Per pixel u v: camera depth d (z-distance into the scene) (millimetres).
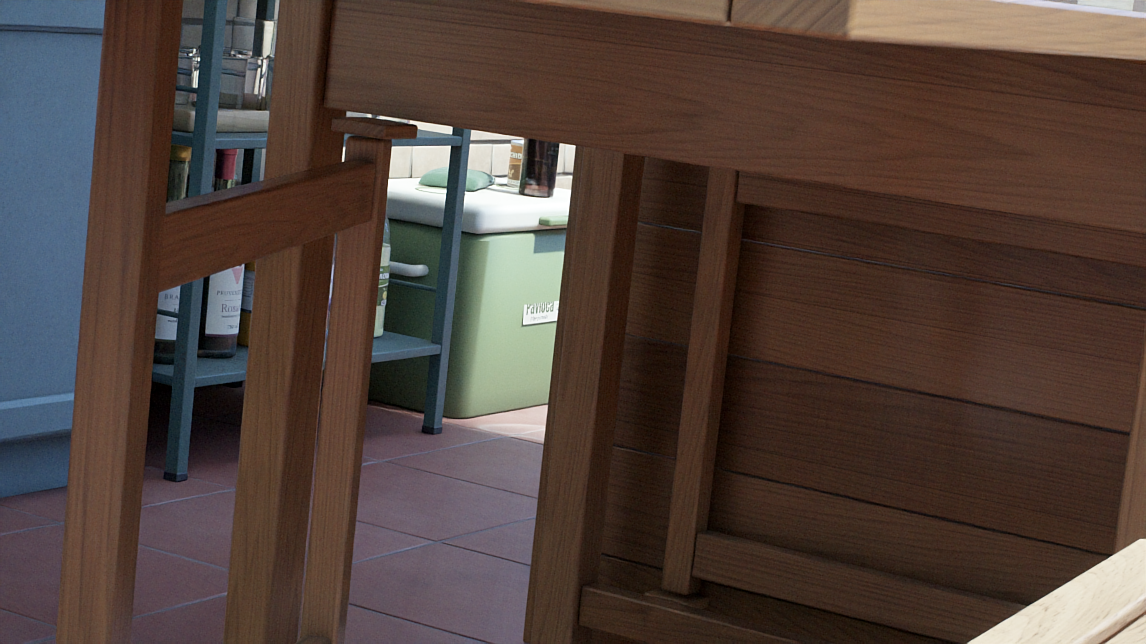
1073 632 1126
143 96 1297
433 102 1841
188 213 1397
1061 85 1583
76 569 1338
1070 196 1585
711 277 2322
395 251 3946
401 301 3951
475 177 4090
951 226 2194
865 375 2292
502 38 1805
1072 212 1585
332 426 1847
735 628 2281
